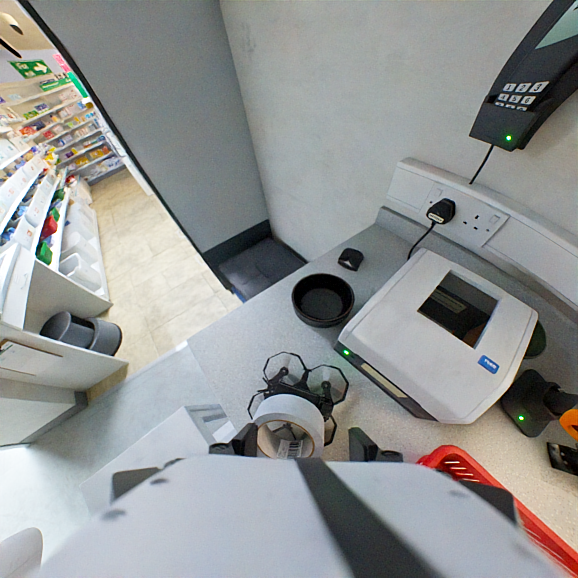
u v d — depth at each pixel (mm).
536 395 248
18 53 1922
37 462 1014
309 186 737
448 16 189
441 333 222
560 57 148
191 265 1854
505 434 263
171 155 698
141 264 1967
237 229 1155
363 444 97
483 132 230
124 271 1947
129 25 356
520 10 163
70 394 1159
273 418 258
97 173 3602
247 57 502
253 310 464
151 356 1390
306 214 879
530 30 160
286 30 352
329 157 571
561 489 208
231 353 413
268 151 788
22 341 772
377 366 273
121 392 1263
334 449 299
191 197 866
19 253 946
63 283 1308
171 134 644
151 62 443
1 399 743
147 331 1512
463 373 202
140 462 390
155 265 1927
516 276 356
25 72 2076
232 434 864
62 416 1129
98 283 1654
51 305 1347
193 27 417
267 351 406
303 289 438
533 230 259
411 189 402
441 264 275
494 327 215
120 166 3792
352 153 502
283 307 458
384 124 385
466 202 322
